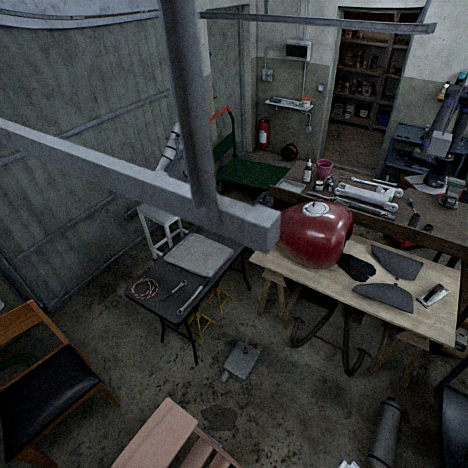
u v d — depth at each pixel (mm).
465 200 3373
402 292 1810
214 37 3530
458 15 2910
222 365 2284
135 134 2831
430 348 2357
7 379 2214
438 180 2684
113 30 2302
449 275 1941
